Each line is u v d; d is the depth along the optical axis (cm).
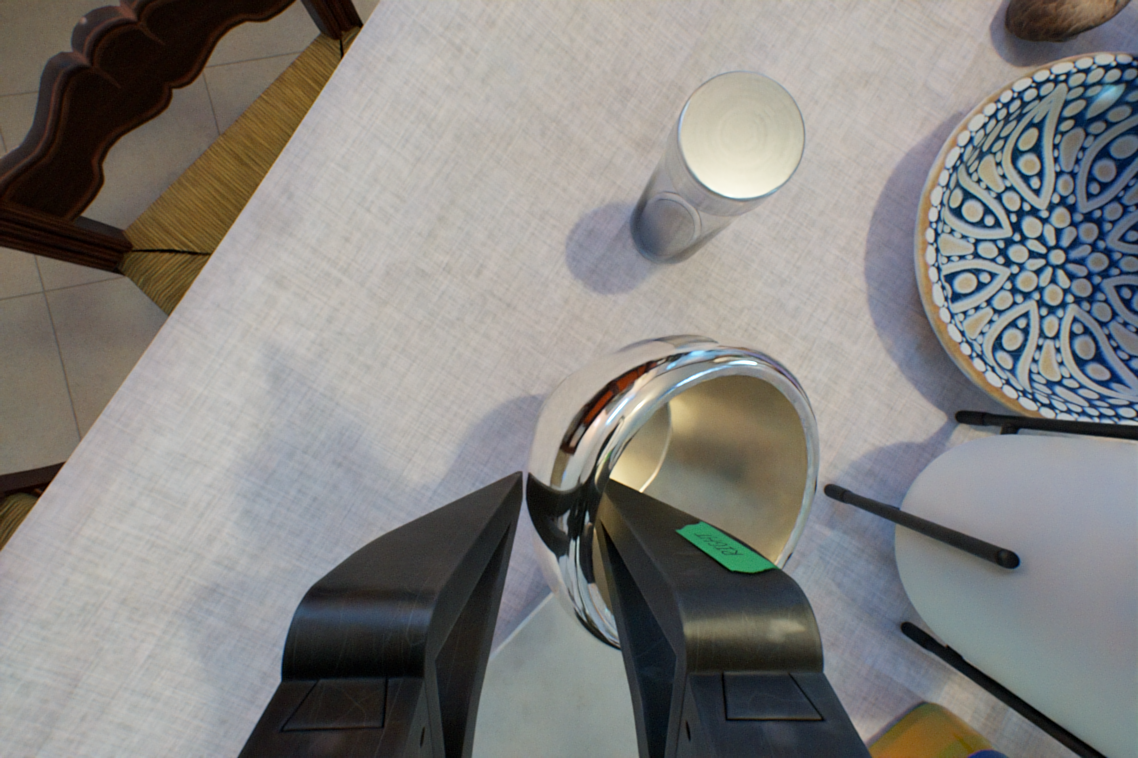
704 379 11.9
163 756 23.6
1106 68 24.8
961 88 27.5
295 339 23.3
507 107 24.7
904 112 27.3
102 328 97.0
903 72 27.4
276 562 24.0
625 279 26.1
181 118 98.9
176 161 98.6
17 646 21.9
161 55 45.2
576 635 23.8
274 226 22.8
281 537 24.0
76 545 22.1
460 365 25.1
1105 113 26.3
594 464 10.9
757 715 5.9
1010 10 26.9
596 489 11.0
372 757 5.5
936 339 27.1
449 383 25.0
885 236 27.1
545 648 23.7
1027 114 25.7
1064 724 16.9
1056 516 16.5
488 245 25.0
